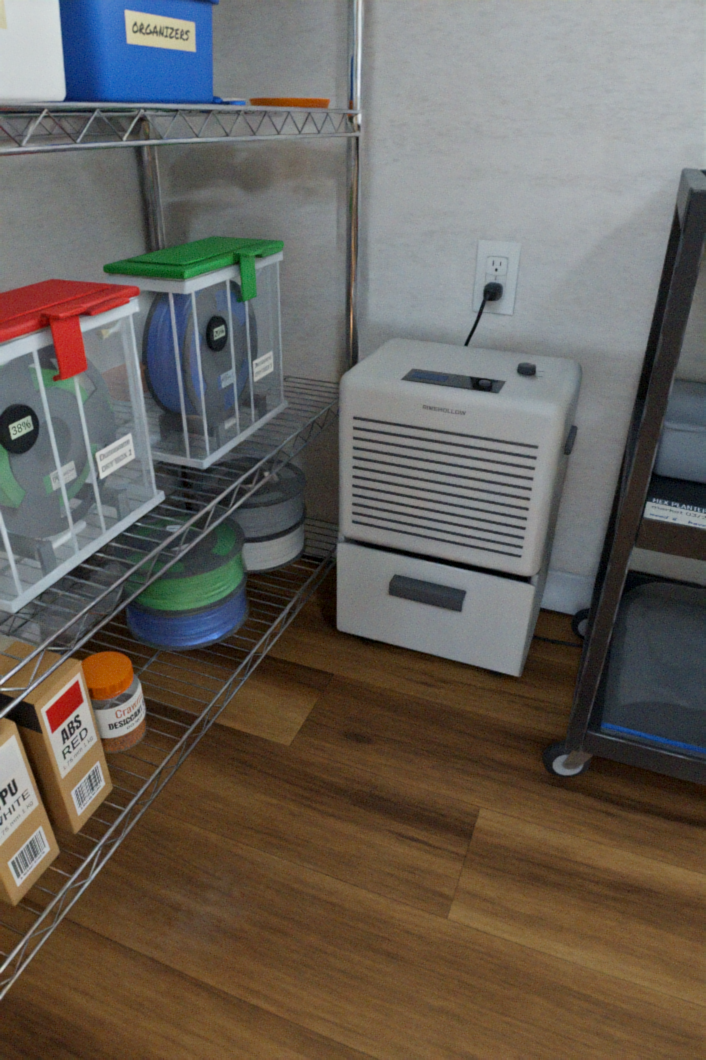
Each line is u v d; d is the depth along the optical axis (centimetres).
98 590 134.2
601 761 107.2
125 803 99.6
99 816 97.5
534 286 113.2
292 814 98.6
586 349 114.9
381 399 101.1
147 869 90.7
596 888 89.0
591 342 114.1
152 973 79.2
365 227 118.7
